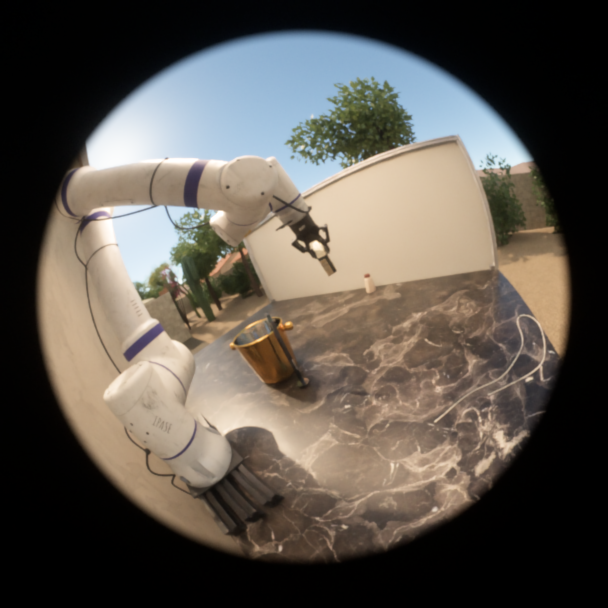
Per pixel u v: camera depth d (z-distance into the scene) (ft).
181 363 1.264
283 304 5.158
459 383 0.910
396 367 1.463
